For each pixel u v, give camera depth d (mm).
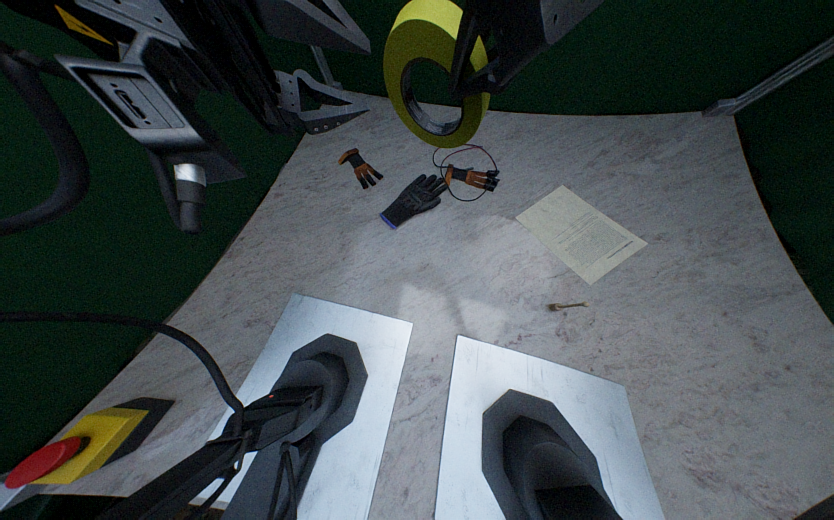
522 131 740
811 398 451
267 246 597
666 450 417
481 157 703
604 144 697
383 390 444
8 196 372
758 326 490
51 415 455
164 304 517
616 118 735
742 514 398
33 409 439
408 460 410
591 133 718
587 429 416
